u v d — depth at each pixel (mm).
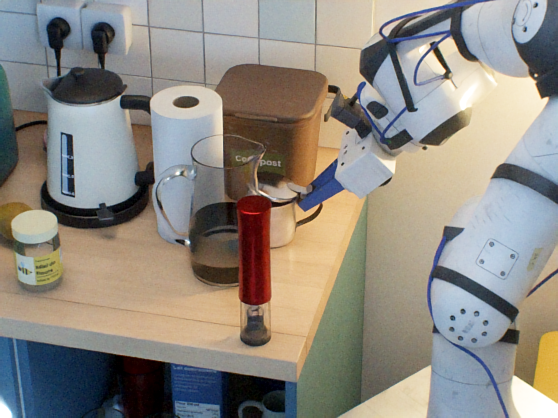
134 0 2496
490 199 1745
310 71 2411
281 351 2065
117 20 2478
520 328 2669
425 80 2022
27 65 2621
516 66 1846
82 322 2125
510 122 2452
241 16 2461
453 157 2514
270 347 2073
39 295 2183
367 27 2414
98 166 2299
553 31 1642
